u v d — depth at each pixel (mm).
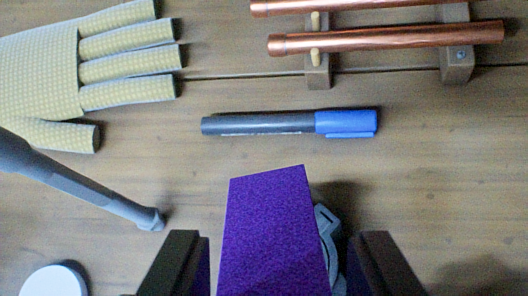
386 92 356
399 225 320
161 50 384
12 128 383
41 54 397
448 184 324
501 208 313
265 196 136
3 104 387
